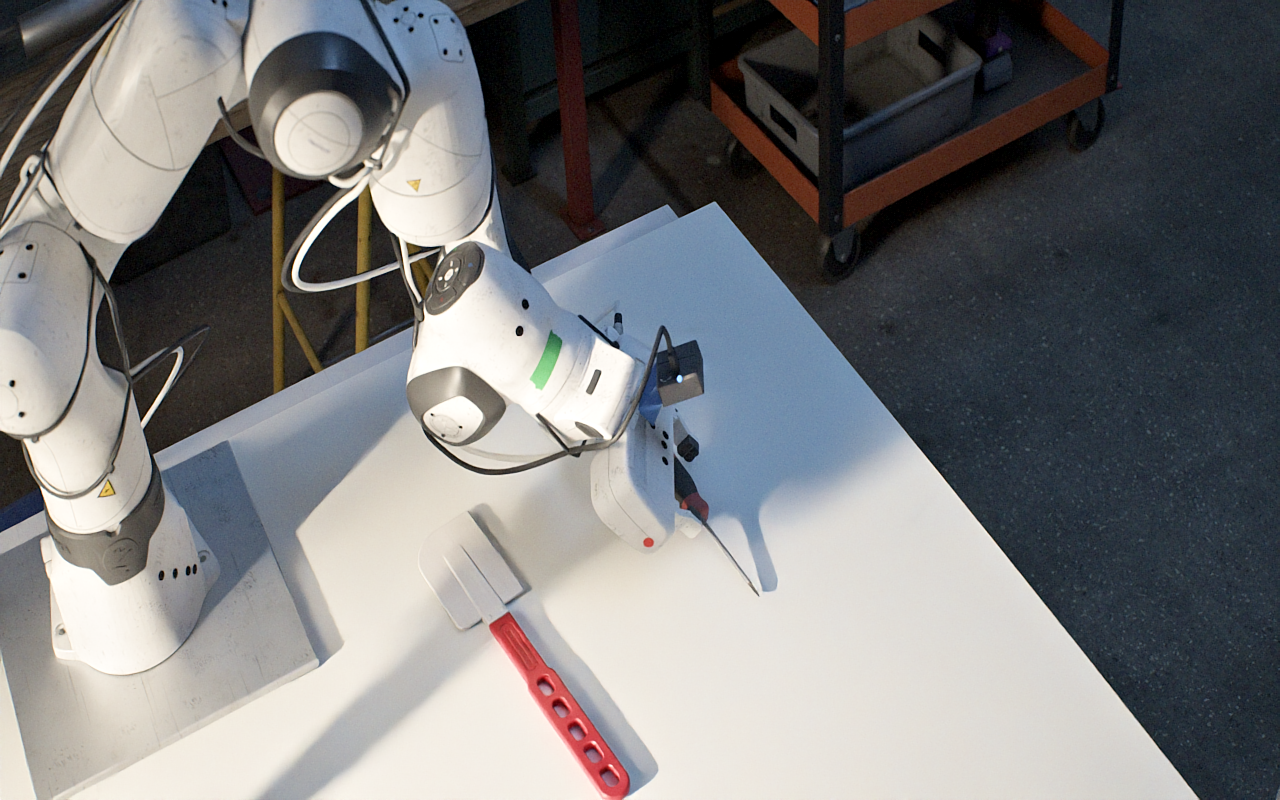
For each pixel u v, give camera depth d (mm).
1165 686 2433
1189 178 3240
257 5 1235
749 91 3131
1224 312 2971
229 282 3237
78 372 1341
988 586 1555
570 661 1536
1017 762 1422
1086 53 3255
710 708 1489
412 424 1759
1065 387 2872
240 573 1622
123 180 1260
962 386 2893
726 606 1565
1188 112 3389
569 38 3027
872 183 2958
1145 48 3556
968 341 2967
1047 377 2892
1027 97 3197
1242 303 2983
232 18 1232
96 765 1476
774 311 1834
